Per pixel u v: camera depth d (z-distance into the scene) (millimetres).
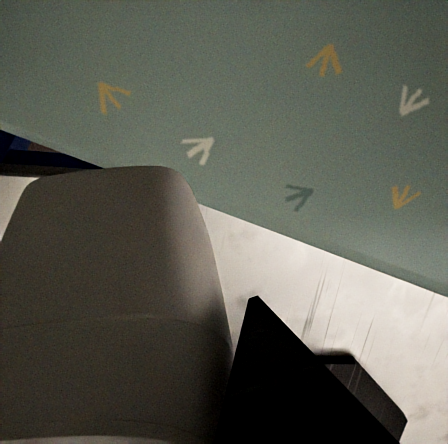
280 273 367
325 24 210
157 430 55
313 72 219
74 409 56
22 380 59
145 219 73
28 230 75
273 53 213
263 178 239
